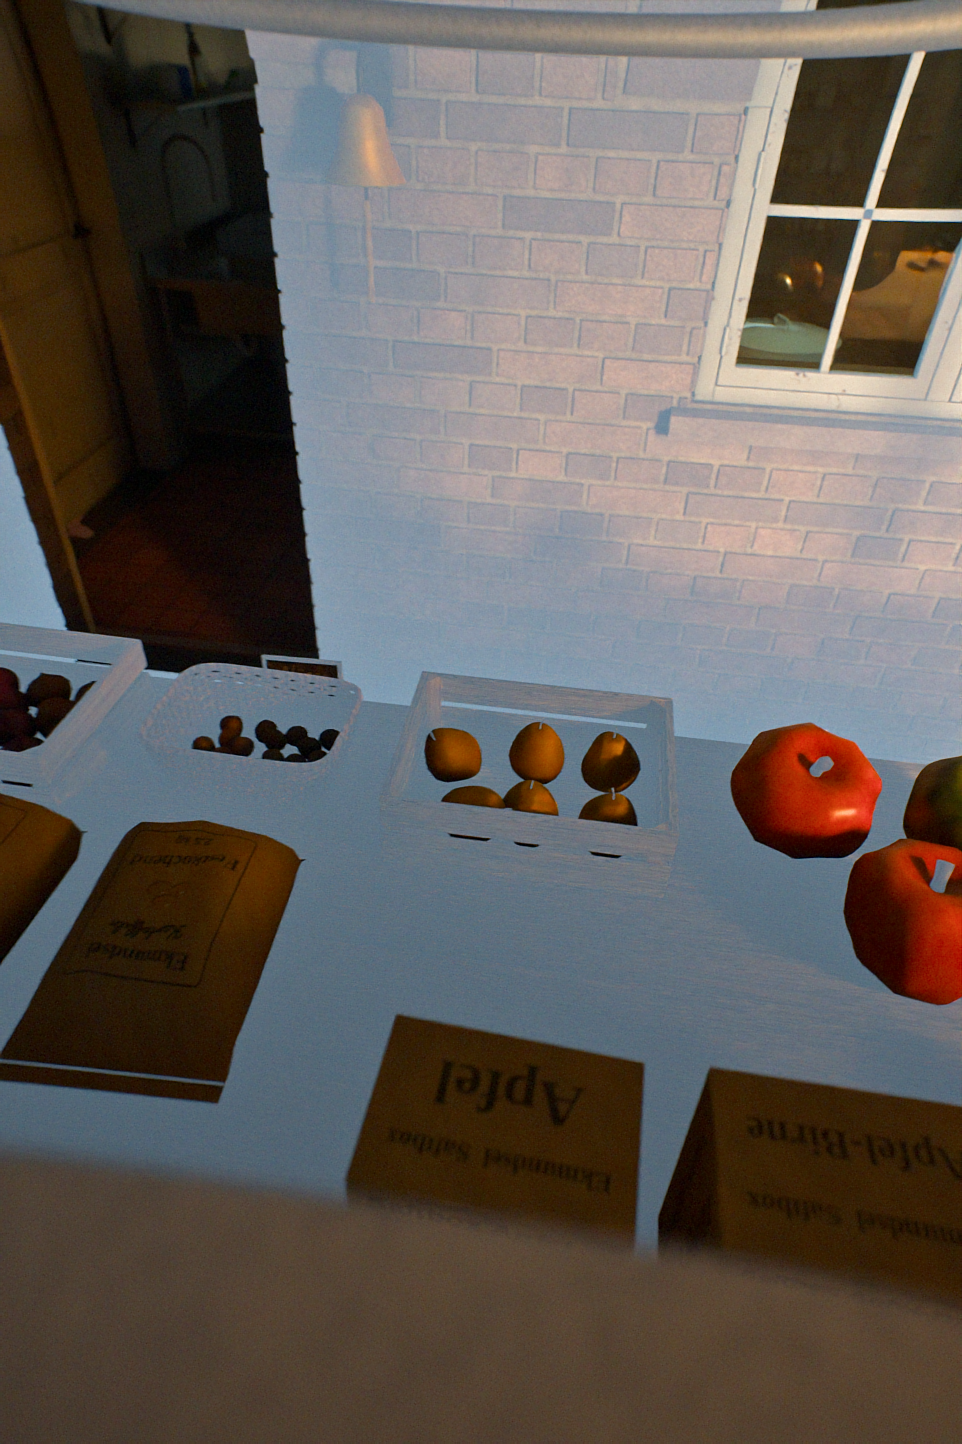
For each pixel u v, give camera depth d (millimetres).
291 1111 881
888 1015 993
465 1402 144
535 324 2069
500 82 1800
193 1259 158
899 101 1774
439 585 2536
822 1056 949
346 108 1715
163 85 3726
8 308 3423
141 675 1336
